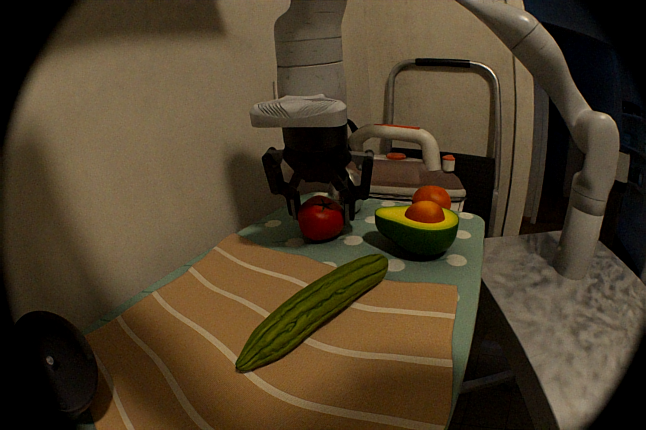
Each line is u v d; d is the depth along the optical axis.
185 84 0.344
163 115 0.326
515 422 0.670
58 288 0.204
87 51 0.187
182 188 0.380
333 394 0.173
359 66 0.825
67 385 0.097
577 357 0.231
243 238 0.413
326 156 0.325
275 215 0.490
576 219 0.365
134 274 0.318
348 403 0.165
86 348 0.134
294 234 0.419
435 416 0.143
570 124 0.354
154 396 0.154
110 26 0.201
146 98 0.294
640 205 1.169
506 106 0.705
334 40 0.233
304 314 0.212
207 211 0.430
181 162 0.371
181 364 0.193
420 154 0.867
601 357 0.204
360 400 0.167
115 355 0.184
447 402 0.152
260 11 0.427
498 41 0.627
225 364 0.199
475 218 0.429
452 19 0.670
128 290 0.308
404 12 0.735
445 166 0.533
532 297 0.377
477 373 0.972
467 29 0.662
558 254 0.422
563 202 2.648
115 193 0.281
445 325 0.227
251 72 0.454
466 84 0.746
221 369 0.193
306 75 0.244
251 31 0.425
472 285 0.275
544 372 0.237
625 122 1.268
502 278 0.442
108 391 0.142
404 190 0.568
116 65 0.236
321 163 0.323
